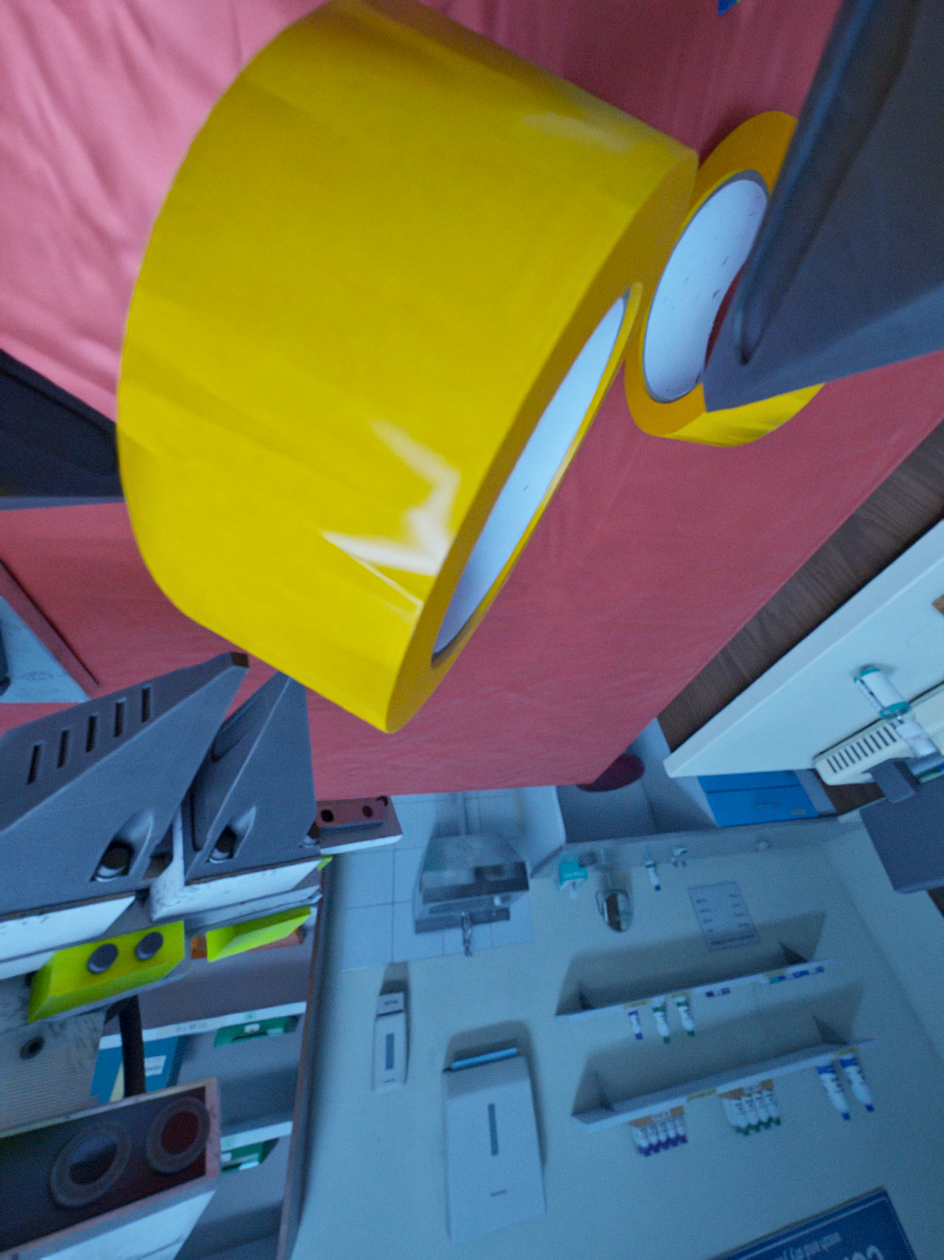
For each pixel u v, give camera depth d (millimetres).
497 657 466
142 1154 108
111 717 100
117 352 219
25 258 189
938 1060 1890
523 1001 1699
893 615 431
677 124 188
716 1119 1604
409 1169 1365
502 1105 1412
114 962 114
